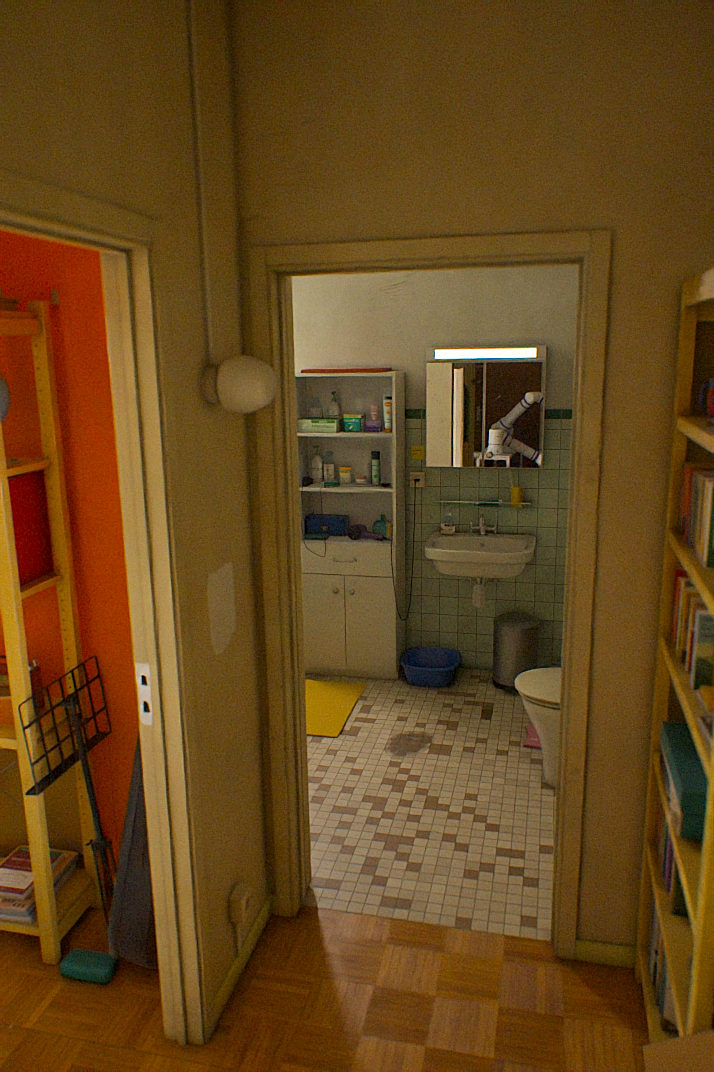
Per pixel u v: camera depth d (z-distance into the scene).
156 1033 2.246
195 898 2.118
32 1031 2.260
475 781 3.533
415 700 4.363
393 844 3.090
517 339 4.325
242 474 2.339
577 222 2.043
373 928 2.642
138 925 2.341
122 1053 2.184
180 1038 2.203
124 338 1.793
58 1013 2.320
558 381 4.324
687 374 2.000
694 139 1.944
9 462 2.379
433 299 4.380
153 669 1.964
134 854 2.362
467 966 2.472
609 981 2.404
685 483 1.993
